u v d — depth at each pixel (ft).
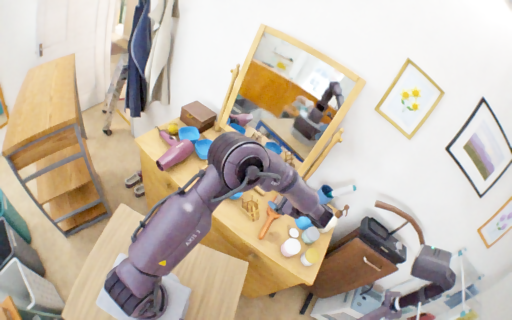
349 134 2.679
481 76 1.098
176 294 1.236
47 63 2.531
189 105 3.369
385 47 1.837
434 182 2.165
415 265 0.682
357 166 2.829
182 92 4.006
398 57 1.802
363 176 2.844
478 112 1.312
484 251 1.666
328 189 3.145
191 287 1.765
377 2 1.567
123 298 0.677
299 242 2.608
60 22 2.811
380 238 2.586
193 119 3.265
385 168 2.580
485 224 1.586
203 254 2.088
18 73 2.407
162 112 4.721
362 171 2.818
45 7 1.847
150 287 0.747
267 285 2.984
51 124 1.770
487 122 1.242
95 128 5.755
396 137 2.295
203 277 1.895
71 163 3.104
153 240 0.731
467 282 2.062
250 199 2.848
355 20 1.861
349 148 2.775
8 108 2.511
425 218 2.455
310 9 2.069
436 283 0.585
